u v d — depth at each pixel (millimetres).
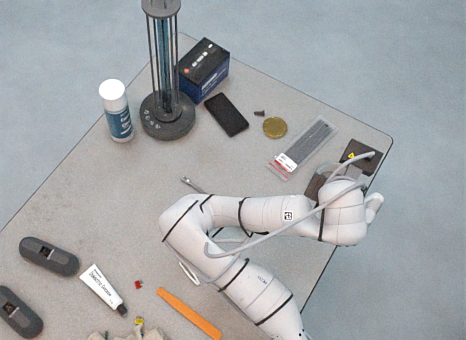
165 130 1340
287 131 1380
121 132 1316
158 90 1334
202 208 930
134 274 1197
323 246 1229
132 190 1298
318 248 1227
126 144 1362
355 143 916
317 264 1208
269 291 891
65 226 1253
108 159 1340
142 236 1241
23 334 1100
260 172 1322
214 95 1436
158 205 1279
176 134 1343
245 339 1129
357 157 858
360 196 748
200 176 1317
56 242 1234
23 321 1098
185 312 1150
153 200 1285
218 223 959
